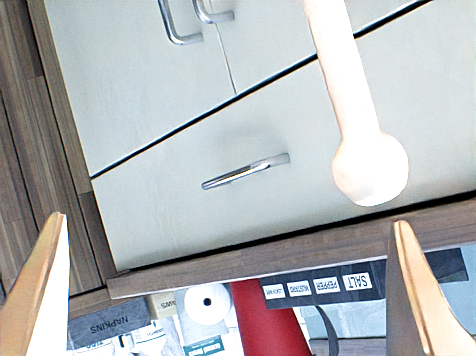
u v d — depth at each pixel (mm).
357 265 1168
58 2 1675
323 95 1049
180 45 1235
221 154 1288
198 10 1145
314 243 1104
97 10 1527
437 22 865
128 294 1683
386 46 936
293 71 1087
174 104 1370
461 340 183
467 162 884
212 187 1241
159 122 1430
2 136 2102
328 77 181
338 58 180
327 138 1065
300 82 1080
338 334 2255
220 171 1303
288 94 1108
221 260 1322
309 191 1127
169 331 3117
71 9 1627
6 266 2088
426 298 191
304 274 1281
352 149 180
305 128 1097
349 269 1185
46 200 2137
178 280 1471
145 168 1522
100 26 1533
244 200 1268
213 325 2717
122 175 1616
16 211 2106
